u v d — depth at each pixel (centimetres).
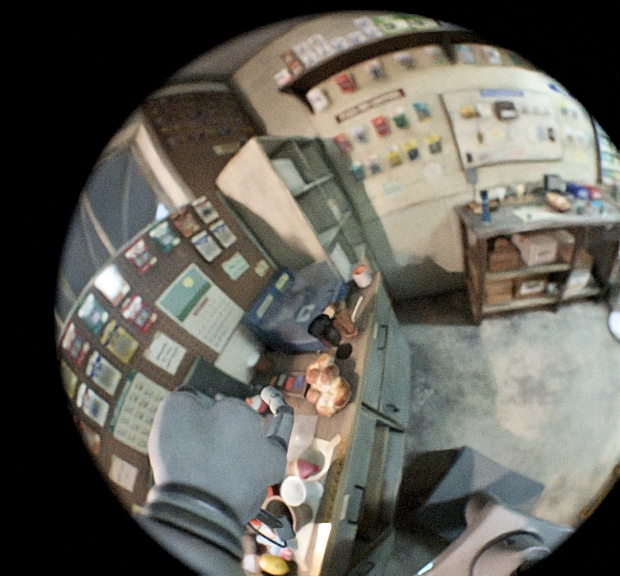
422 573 12.9
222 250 70.1
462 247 135.5
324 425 47.7
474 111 56.3
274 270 100.0
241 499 6.0
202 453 6.5
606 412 39.9
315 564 18.1
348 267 124.3
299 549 22.0
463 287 171.1
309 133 89.4
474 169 87.8
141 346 35.4
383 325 80.2
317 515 29.3
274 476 9.1
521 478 43.8
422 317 172.7
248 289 82.6
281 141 66.2
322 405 48.2
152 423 31.7
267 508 26.7
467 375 117.3
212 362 60.9
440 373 128.5
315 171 109.8
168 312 46.4
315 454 42.2
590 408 51.5
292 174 78.3
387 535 53.7
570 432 53.4
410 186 110.5
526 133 52.9
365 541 44.7
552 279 107.3
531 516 12.5
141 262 35.3
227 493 5.6
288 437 14.2
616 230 35.4
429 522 49.0
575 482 29.6
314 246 89.0
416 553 48.6
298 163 81.4
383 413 68.7
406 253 156.2
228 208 74.0
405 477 89.3
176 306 49.6
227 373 61.6
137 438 24.1
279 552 19.0
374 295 78.8
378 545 43.6
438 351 141.5
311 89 62.1
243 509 5.8
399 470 86.6
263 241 90.4
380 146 92.0
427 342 152.0
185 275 53.6
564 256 85.1
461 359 127.6
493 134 64.4
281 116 78.1
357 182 114.6
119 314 28.6
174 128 31.3
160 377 39.9
